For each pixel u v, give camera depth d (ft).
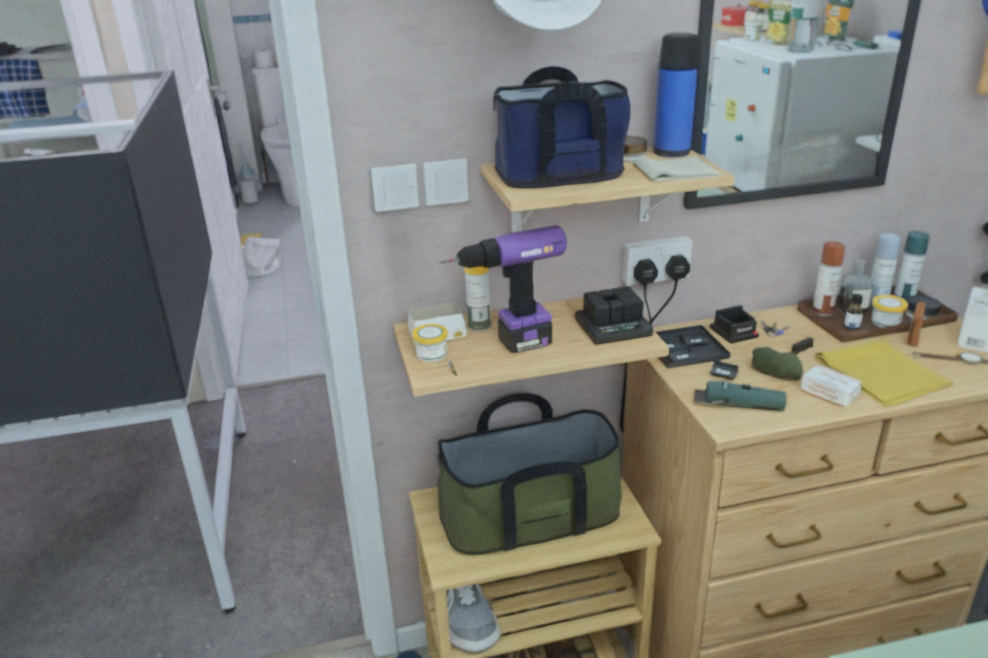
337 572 7.760
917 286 6.084
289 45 4.541
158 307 5.851
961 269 6.581
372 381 5.707
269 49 17.081
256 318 12.539
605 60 5.073
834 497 5.287
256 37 17.145
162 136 6.758
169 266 6.282
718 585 5.401
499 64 4.923
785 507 5.215
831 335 5.789
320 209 5.007
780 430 4.823
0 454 9.621
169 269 6.265
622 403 6.277
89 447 9.687
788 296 6.272
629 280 5.726
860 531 5.509
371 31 4.660
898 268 6.414
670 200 5.636
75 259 5.561
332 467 9.194
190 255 7.315
